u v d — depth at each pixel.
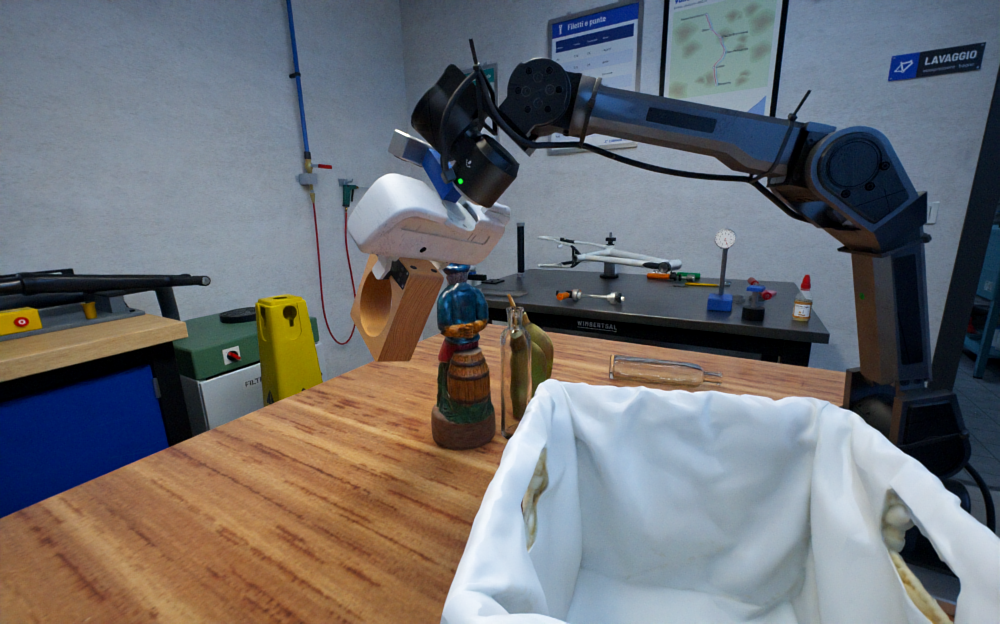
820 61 1.604
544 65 0.372
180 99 1.566
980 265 1.497
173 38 1.530
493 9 2.197
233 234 1.775
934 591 0.385
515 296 1.585
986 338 2.630
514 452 0.273
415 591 0.414
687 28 1.787
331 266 2.223
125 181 1.448
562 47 2.058
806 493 0.332
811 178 0.354
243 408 1.378
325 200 2.154
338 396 0.861
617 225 2.114
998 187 1.437
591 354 1.070
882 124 1.555
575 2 1.992
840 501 0.300
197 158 1.633
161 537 0.493
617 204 2.092
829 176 0.350
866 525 0.282
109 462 0.949
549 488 0.335
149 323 1.011
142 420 0.996
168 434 1.045
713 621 0.356
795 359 1.135
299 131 1.994
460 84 0.383
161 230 1.552
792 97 1.668
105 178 1.402
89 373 0.907
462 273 0.631
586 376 0.931
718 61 1.757
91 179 1.372
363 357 2.479
